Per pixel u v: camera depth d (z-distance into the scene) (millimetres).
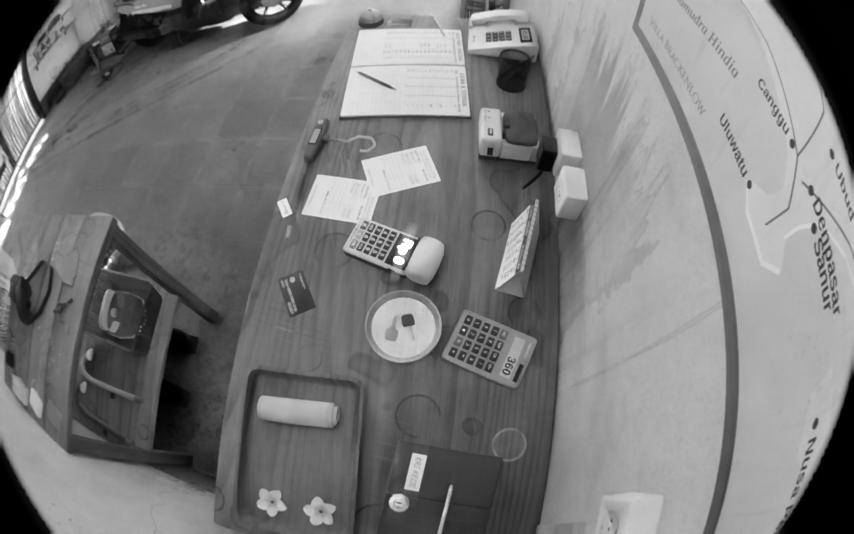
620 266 500
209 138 1965
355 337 747
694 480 234
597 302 574
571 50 744
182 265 1658
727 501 161
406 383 712
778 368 156
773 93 147
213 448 1342
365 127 949
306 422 650
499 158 889
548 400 692
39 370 671
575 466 530
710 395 252
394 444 668
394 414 690
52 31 1623
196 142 1961
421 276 739
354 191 872
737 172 222
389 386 710
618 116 513
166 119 2073
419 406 695
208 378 1456
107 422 1056
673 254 357
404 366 724
